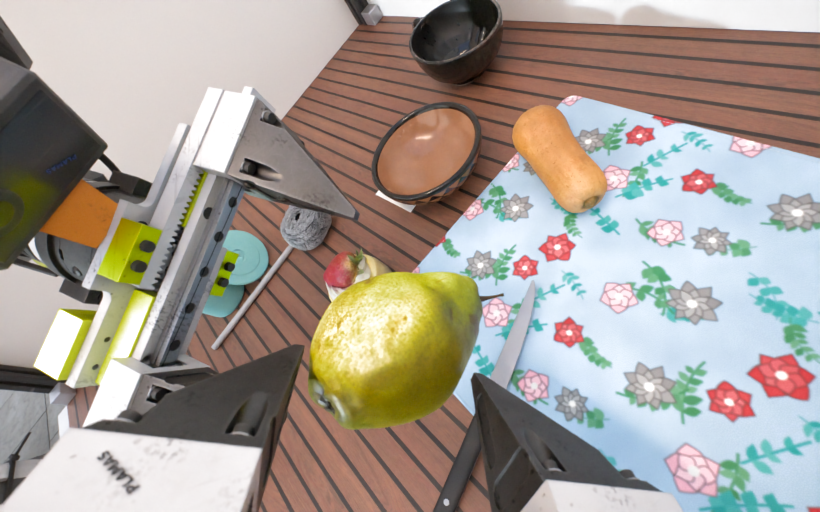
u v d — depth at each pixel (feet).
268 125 0.576
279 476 1.319
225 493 0.251
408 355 0.414
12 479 1.094
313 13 2.312
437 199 1.348
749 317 0.891
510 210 1.331
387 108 1.973
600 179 1.087
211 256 0.614
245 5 2.052
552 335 1.082
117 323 0.583
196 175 0.589
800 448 0.763
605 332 1.021
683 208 1.065
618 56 1.417
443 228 1.454
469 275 1.295
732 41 1.228
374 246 1.585
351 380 0.413
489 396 0.471
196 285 0.602
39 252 0.602
